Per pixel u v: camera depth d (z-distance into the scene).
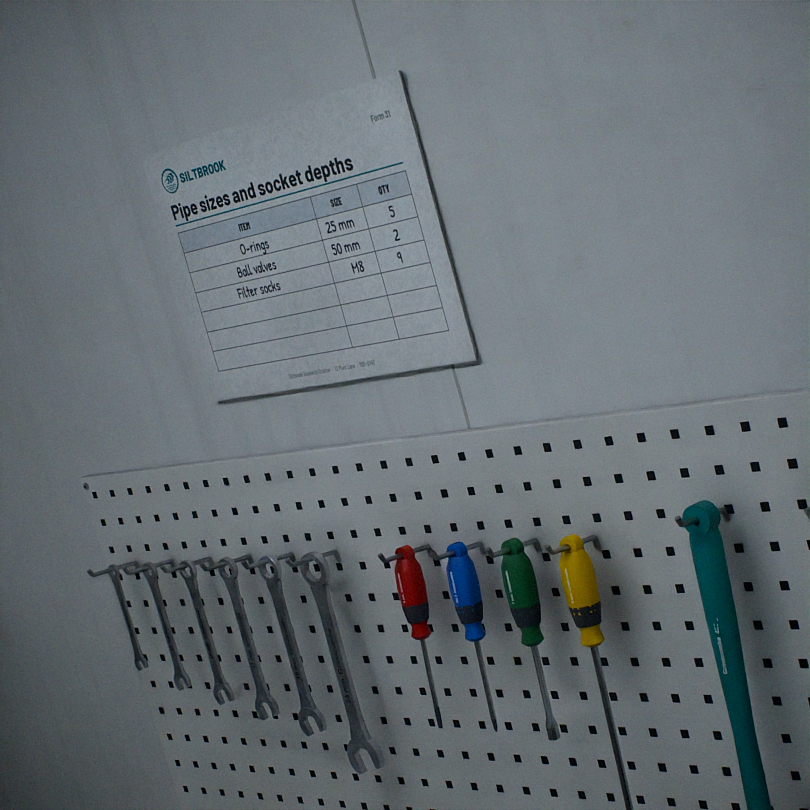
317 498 1.890
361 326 1.787
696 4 1.423
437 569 1.797
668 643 1.618
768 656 1.545
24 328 2.207
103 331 2.097
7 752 2.567
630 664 1.658
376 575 1.864
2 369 2.269
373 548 1.854
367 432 1.840
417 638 1.766
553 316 1.623
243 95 1.812
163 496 2.077
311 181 1.772
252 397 1.949
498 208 1.628
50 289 2.144
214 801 2.200
